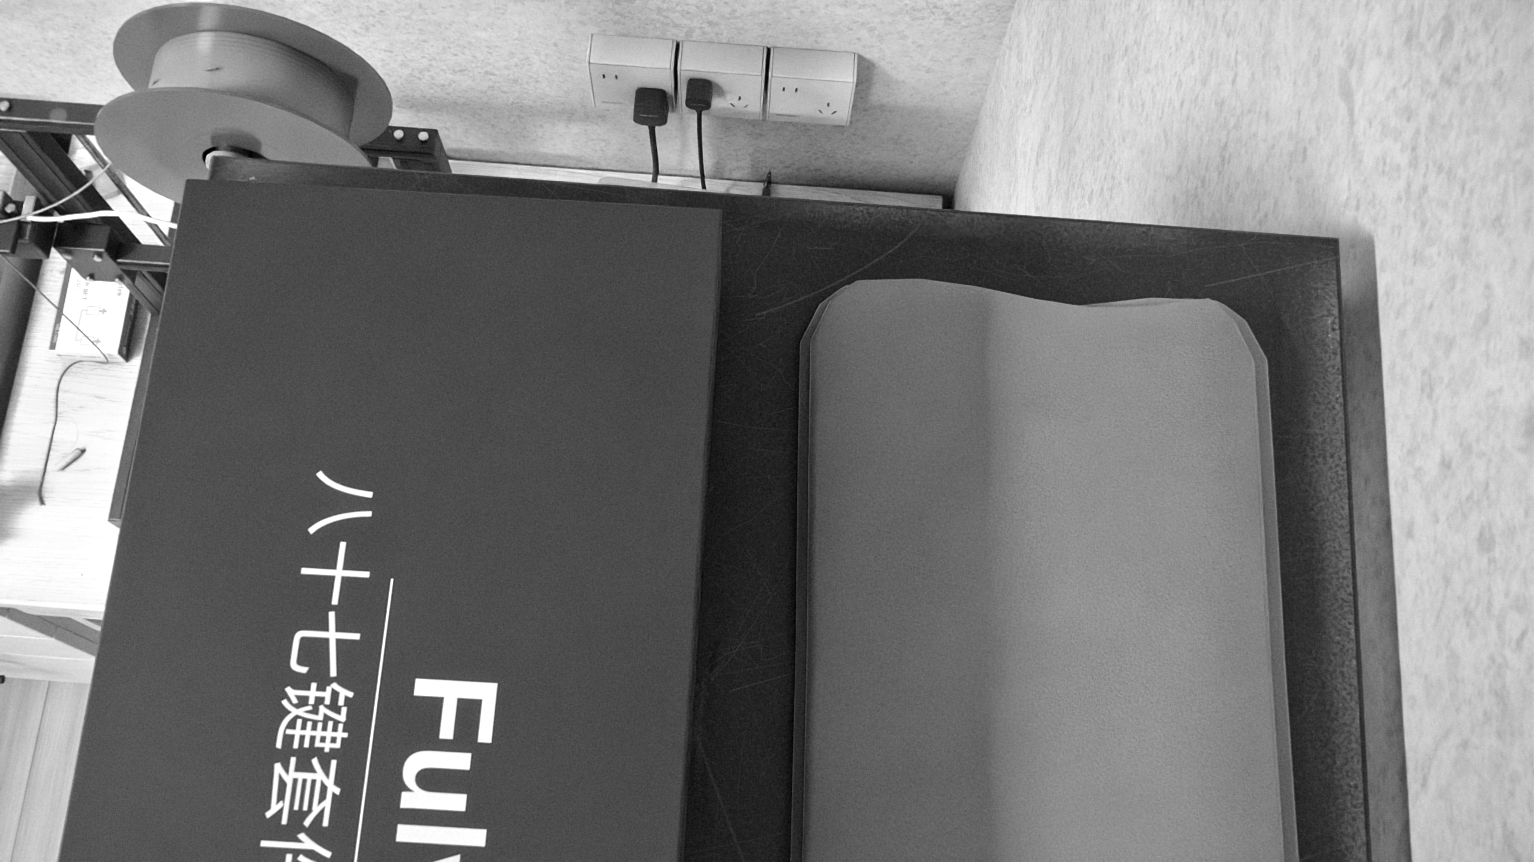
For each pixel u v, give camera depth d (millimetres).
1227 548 470
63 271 1654
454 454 427
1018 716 453
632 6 1416
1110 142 941
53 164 1266
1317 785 458
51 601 1542
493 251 446
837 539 468
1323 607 475
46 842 2182
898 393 483
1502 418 424
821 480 474
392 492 423
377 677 407
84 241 1366
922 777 447
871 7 1390
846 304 493
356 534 419
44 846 2181
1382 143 521
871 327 490
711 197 516
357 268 444
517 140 1680
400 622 412
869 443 478
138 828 394
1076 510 472
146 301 1548
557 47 1493
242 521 420
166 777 398
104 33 1531
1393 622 484
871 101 1546
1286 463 489
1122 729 452
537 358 436
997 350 488
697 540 420
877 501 472
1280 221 619
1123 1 935
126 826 394
